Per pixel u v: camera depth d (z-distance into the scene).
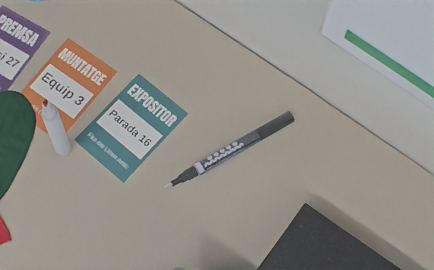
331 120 0.796
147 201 0.752
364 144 0.787
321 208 0.758
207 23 0.833
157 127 0.782
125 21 0.828
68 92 0.791
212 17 0.823
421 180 0.775
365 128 0.796
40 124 0.776
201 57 0.816
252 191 0.762
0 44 0.809
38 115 0.779
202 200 0.755
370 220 0.756
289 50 0.774
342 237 0.713
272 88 0.806
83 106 0.786
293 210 0.756
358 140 0.789
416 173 0.778
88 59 0.807
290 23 0.731
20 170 0.756
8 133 0.768
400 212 0.761
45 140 0.770
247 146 0.769
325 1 0.663
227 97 0.799
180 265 0.729
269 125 0.776
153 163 0.767
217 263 0.732
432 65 0.332
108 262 0.726
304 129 0.790
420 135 0.739
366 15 0.335
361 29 0.346
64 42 0.814
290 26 0.735
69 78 0.797
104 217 0.743
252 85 0.806
